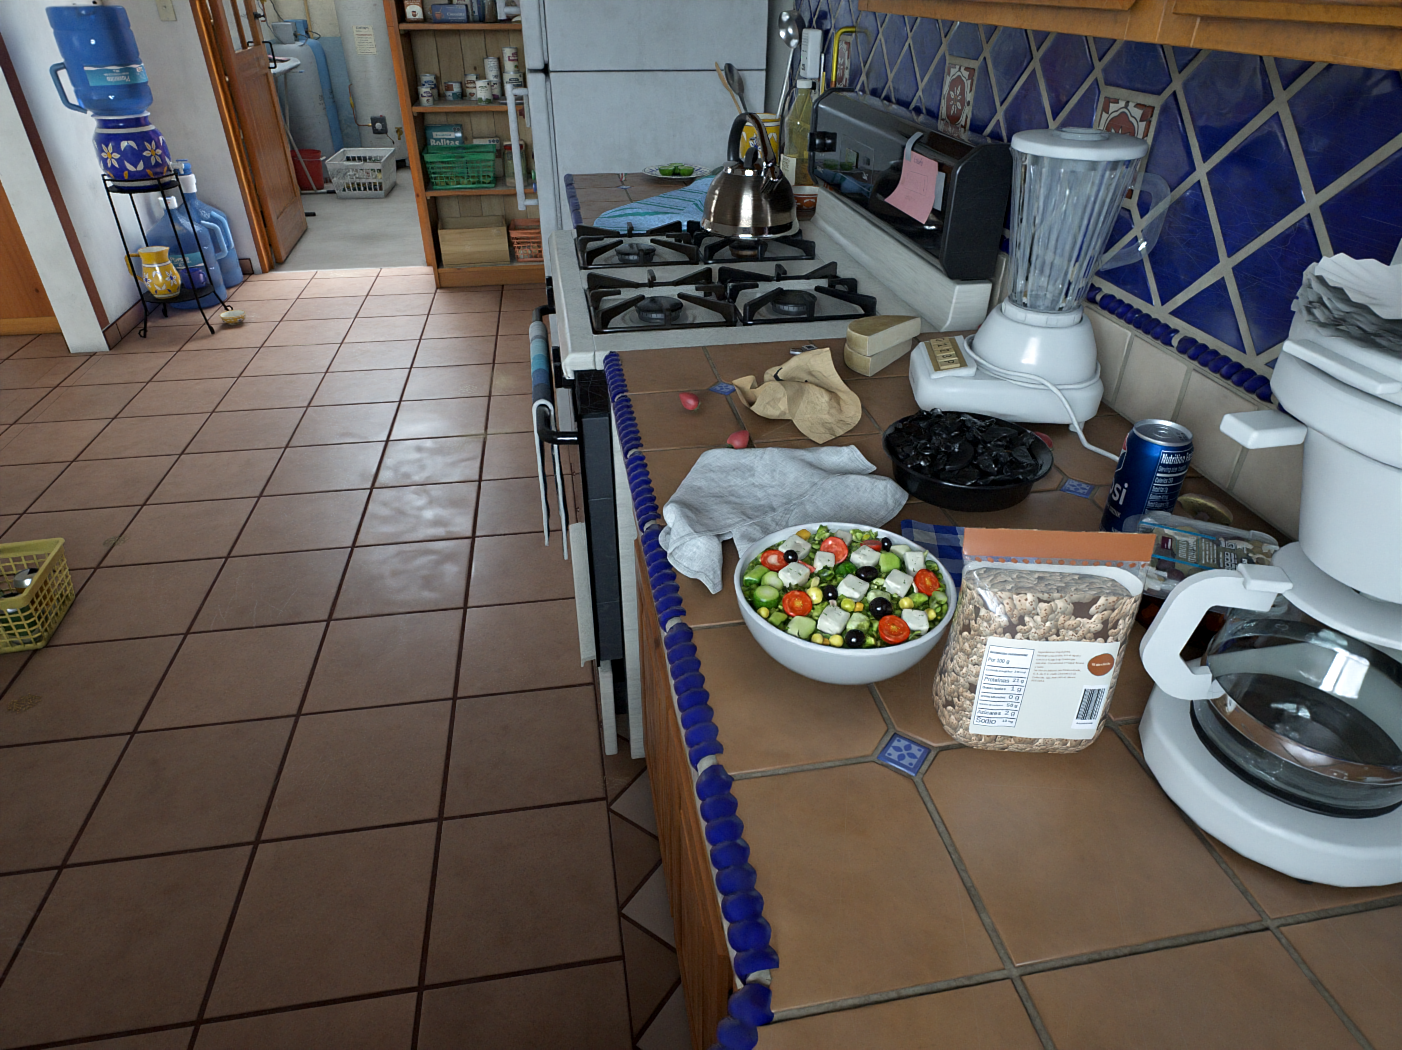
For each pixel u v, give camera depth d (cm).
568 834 166.6
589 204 212.8
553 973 143.4
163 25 407.2
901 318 127.4
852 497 92.0
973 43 140.9
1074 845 56.8
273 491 275.1
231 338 388.7
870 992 48.5
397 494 274.2
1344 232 78.7
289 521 260.2
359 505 268.3
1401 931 51.8
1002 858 55.9
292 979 142.1
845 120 171.8
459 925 150.5
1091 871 55.1
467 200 469.2
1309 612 50.9
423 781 177.1
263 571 238.5
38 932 148.7
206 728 189.0
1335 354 43.2
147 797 173.1
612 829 167.6
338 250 512.4
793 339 136.6
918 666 71.4
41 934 148.4
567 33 235.4
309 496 272.7
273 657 208.7
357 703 195.9
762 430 107.9
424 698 197.4
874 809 59.1
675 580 81.2
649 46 240.7
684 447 104.3
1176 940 51.5
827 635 65.7
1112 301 111.3
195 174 441.8
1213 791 55.8
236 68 438.8
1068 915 52.5
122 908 152.6
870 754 63.4
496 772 179.4
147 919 150.9
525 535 254.9
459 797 173.8
